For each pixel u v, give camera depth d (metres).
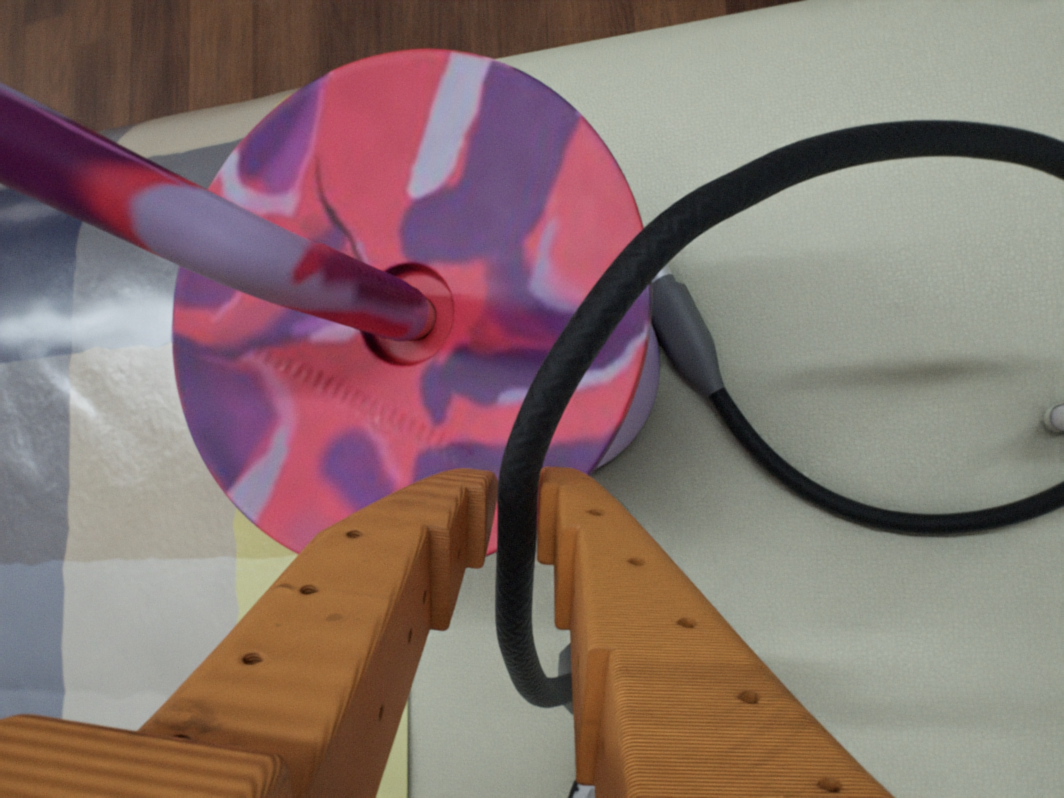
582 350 0.097
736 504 0.221
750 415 0.221
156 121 0.322
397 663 0.083
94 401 0.289
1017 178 0.206
